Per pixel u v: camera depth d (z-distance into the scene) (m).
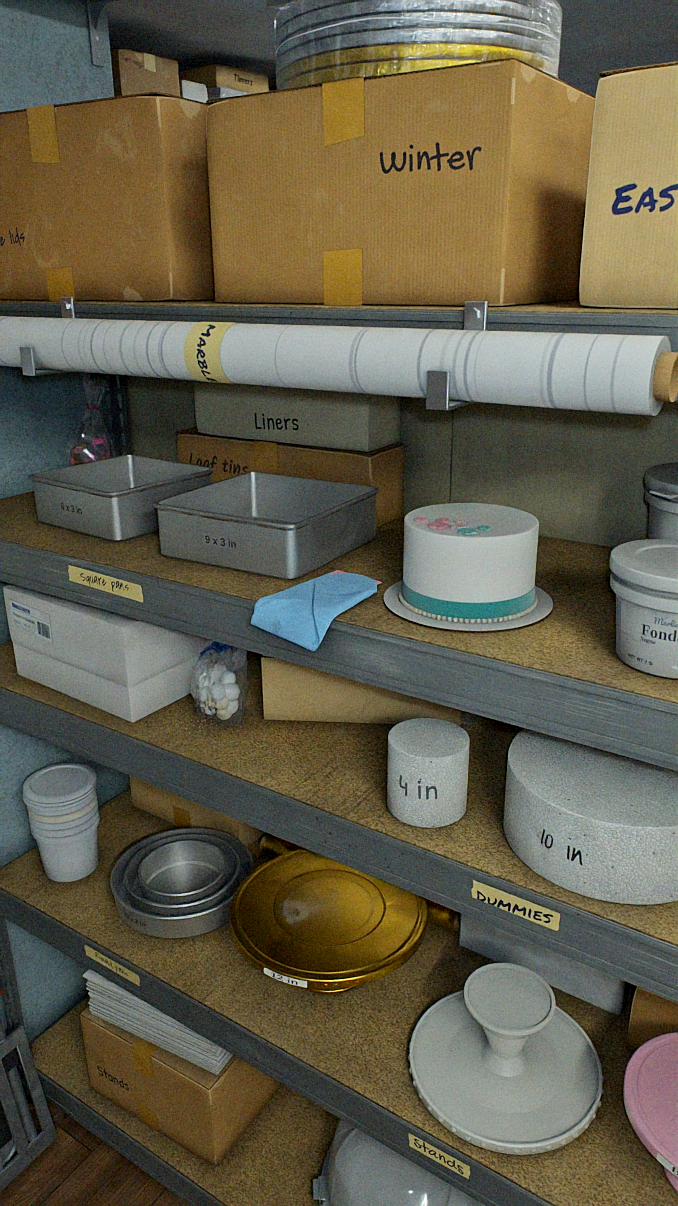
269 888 1.495
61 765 1.723
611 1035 1.342
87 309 1.081
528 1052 1.291
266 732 1.307
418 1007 1.397
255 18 2.819
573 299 1.010
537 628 0.981
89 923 1.584
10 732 1.721
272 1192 1.583
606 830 0.920
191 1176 1.612
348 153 0.880
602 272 0.784
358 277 0.915
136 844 1.716
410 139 0.841
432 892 1.051
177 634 1.374
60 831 1.638
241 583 1.132
